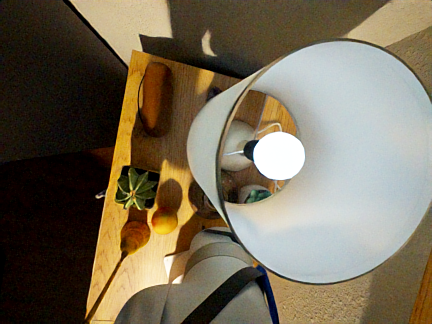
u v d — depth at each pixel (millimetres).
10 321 1199
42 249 1182
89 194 1188
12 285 1178
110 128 642
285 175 177
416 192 138
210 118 160
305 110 266
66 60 376
